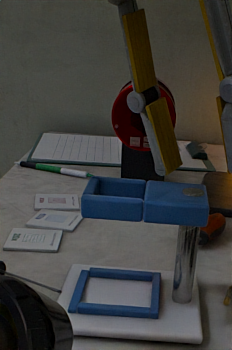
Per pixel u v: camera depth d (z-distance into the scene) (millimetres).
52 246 572
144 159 736
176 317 445
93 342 425
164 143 437
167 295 478
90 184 420
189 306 463
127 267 550
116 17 985
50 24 993
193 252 441
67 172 817
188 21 986
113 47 1011
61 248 580
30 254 560
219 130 1089
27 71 1037
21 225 629
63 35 1002
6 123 1090
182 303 466
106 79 1042
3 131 1099
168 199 402
